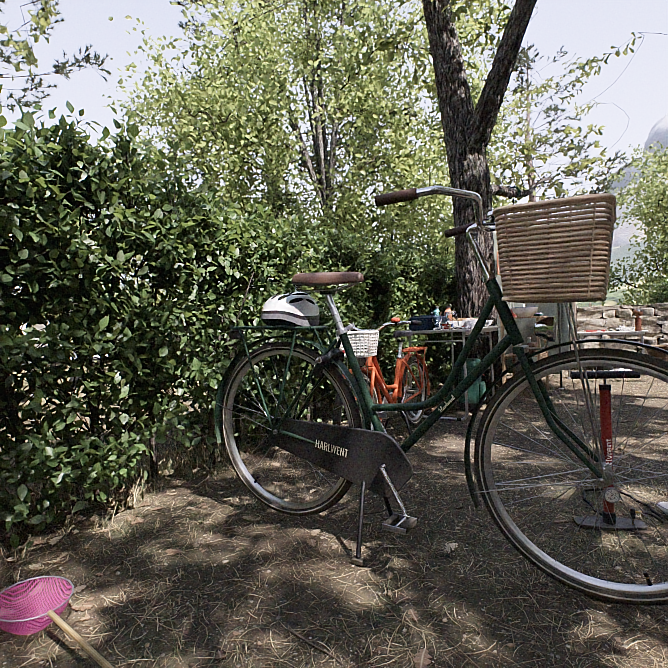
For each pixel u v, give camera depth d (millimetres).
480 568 1470
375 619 1237
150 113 6324
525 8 4150
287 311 1714
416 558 1547
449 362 6072
